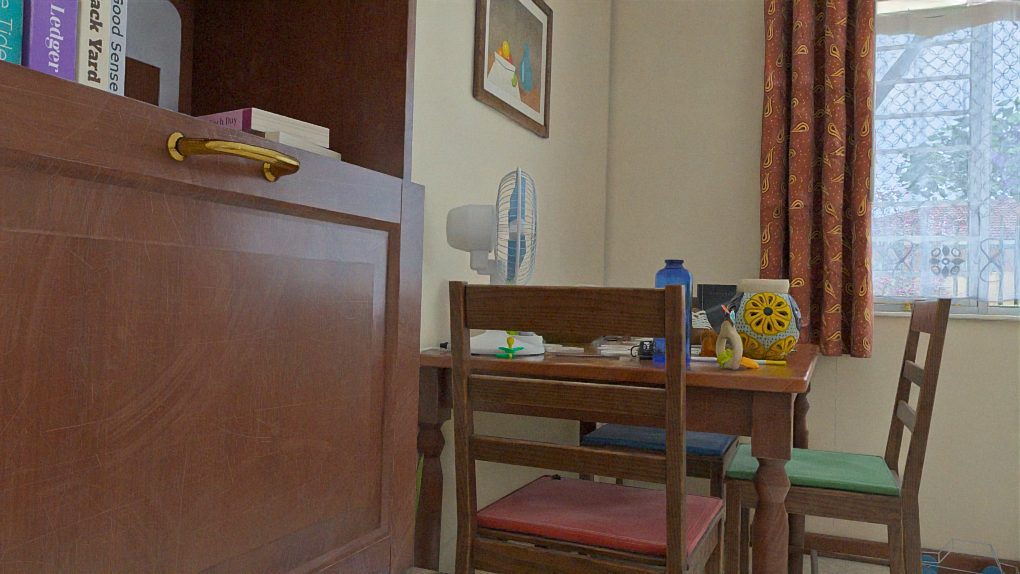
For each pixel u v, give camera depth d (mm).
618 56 2966
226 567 589
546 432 2390
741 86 2776
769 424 1256
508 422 2108
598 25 2822
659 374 1308
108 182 491
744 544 2187
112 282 489
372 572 772
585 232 2724
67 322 461
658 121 2895
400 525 821
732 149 2783
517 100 2101
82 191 475
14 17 541
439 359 1480
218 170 570
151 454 520
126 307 499
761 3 2757
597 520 1381
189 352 549
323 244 695
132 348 504
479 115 1900
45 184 453
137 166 504
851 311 2578
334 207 702
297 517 664
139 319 509
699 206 2825
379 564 784
